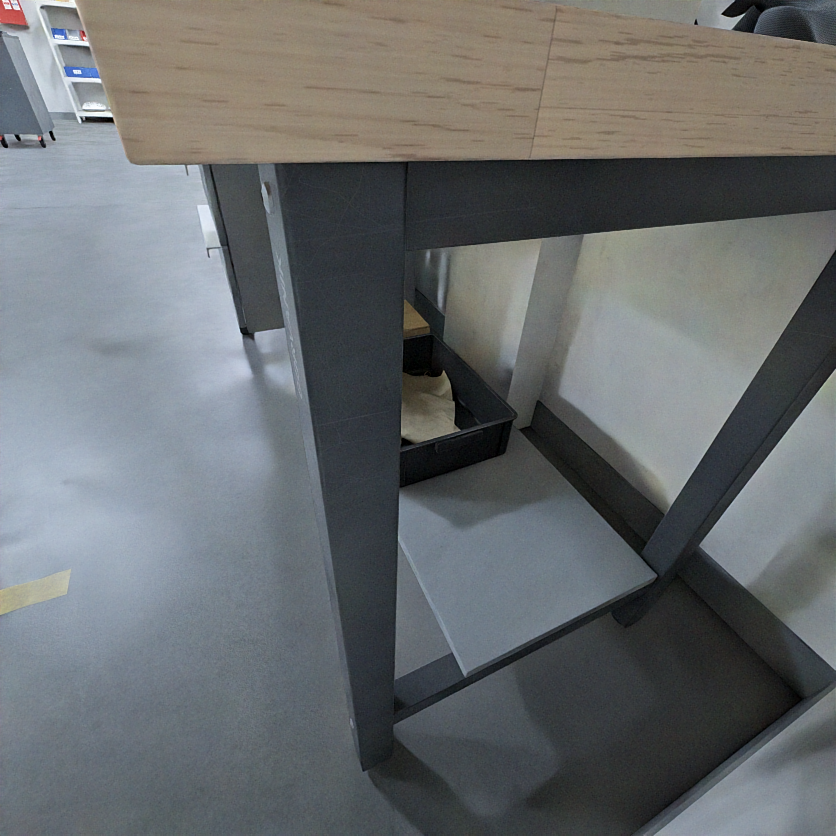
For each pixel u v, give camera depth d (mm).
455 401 1074
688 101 163
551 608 668
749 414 536
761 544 777
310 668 766
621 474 1046
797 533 718
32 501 1019
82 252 2311
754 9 370
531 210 202
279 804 623
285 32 104
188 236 2611
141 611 830
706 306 769
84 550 925
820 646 726
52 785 626
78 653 766
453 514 802
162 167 4229
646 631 849
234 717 703
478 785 651
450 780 654
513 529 782
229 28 99
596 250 961
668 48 147
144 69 97
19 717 688
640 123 160
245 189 979
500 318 1154
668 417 891
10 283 1960
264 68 106
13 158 4204
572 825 621
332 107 116
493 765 671
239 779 642
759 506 765
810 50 173
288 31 104
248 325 1166
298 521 1013
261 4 99
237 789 633
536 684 764
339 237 167
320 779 647
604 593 692
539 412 1279
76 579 873
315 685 745
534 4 123
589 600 682
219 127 109
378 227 171
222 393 1389
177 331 1691
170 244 2482
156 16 93
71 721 687
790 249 638
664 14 206
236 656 775
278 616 835
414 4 111
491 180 185
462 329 1359
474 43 122
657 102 157
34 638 782
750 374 728
